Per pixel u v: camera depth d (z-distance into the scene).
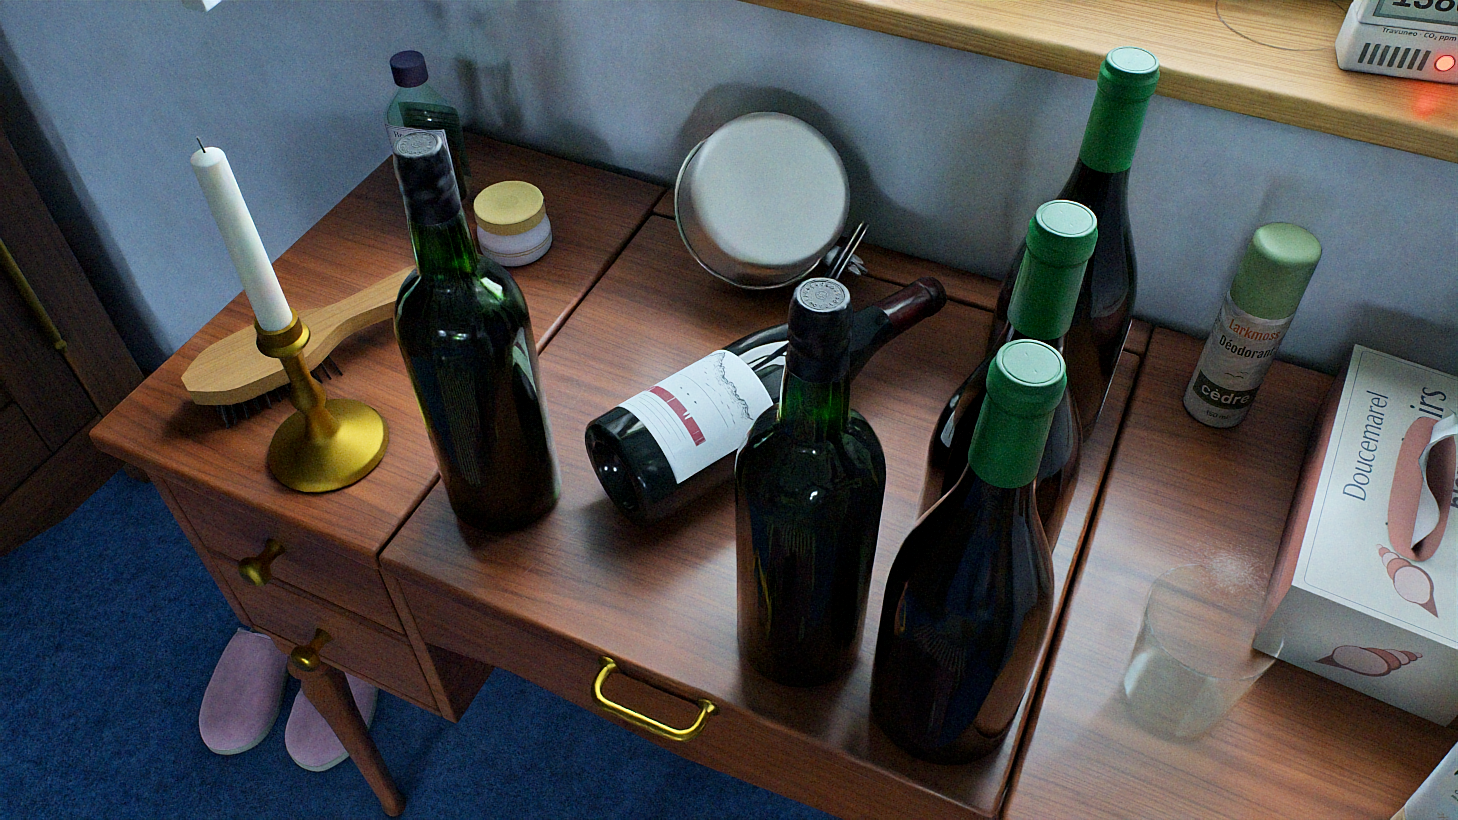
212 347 0.852
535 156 1.067
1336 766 0.658
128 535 1.701
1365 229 0.788
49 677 1.543
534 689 1.521
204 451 0.832
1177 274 0.880
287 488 0.808
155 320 1.705
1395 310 0.821
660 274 0.953
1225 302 0.771
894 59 0.857
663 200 1.020
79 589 1.638
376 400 0.863
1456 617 0.640
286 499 0.802
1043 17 0.784
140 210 1.498
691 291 0.939
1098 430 0.832
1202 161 0.806
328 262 0.971
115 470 1.698
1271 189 0.798
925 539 0.559
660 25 0.929
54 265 1.487
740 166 0.876
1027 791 0.652
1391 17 0.701
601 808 1.411
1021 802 0.648
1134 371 0.872
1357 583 0.657
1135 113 0.630
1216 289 0.874
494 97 1.068
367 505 0.797
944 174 0.910
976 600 0.545
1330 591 0.654
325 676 1.151
